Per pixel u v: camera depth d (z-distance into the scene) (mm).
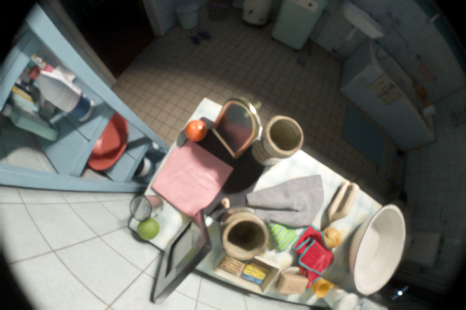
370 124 1557
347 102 1575
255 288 373
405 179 1389
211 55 1480
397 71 1222
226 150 481
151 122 1263
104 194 504
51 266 106
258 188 472
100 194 478
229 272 404
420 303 410
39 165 267
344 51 1583
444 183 769
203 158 467
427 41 638
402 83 1286
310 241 425
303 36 1381
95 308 111
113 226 366
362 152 1449
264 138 369
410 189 1251
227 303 316
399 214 402
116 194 591
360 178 1388
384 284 334
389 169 1434
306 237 453
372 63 1028
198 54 1467
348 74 1479
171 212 429
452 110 753
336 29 1375
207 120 494
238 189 462
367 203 506
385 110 1341
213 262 411
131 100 1283
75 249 184
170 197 428
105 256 237
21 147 219
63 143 344
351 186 449
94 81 273
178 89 1355
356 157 1432
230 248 303
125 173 690
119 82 1309
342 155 1411
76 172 359
